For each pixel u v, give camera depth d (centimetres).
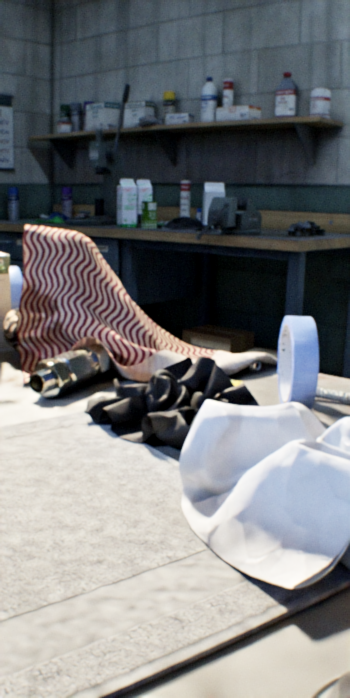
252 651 30.5
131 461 51.6
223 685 28.2
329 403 68.8
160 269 329.0
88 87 388.4
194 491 45.1
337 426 44.6
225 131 334.2
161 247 291.2
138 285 318.3
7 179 396.0
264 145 321.6
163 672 28.6
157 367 71.8
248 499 38.3
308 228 271.5
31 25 385.4
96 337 75.6
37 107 402.5
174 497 45.6
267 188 325.5
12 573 35.7
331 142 299.0
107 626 31.4
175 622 31.9
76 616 32.1
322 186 306.6
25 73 390.1
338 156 298.6
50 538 39.7
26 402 67.2
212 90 323.3
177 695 27.6
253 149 326.0
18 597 33.5
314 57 295.1
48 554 37.8
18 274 102.6
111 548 38.7
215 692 27.8
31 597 33.6
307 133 297.1
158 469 50.2
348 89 288.6
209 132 340.5
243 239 258.7
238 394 62.1
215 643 30.4
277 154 318.1
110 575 35.9
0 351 88.6
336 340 317.9
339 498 34.9
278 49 305.7
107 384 74.1
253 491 38.2
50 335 77.7
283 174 318.2
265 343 344.2
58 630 31.0
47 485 47.0
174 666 28.9
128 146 377.5
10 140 390.1
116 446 54.7
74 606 33.0
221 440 43.2
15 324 80.3
